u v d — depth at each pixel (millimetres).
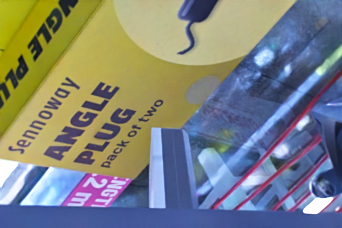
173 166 181
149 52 238
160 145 192
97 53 226
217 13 240
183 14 231
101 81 238
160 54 242
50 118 241
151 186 187
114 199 366
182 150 190
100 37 221
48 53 225
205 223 139
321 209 526
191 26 238
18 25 241
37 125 240
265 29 261
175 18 231
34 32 234
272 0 249
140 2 217
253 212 144
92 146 266
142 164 295
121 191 363
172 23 232
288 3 255
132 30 225
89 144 264
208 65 261
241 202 448
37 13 235
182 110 277
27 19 239
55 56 221
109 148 273
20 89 233
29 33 236
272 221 141
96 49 224
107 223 137
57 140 252
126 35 226
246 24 253
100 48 225
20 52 238
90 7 213
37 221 137
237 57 267
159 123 276
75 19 217
